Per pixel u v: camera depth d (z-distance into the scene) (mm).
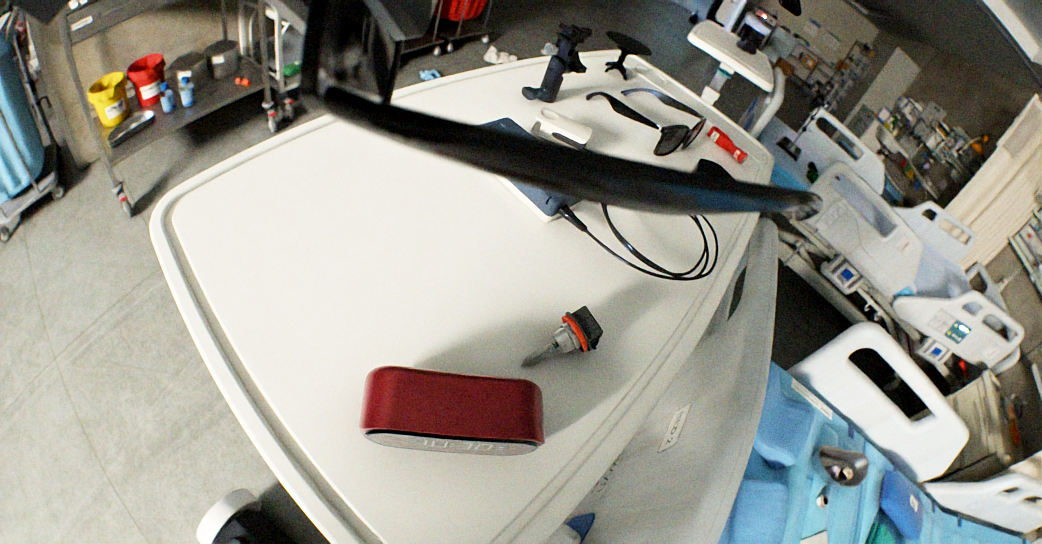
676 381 569
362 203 322
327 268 276
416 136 62
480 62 2581
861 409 749
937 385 1638
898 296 1363
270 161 320
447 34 2494
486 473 224
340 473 199
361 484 199
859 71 5016
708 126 655
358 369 240
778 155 1579
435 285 295
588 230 380
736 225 475
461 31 2589
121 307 945
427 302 285
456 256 317
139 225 1135
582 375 285
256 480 849
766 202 76
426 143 63
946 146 2409
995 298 1284
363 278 281
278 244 274
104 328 878
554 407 264
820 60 6586
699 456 345
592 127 508
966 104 2213
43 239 899
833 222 1381
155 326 968
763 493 536
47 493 496
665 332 331
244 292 243
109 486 635
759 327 431
